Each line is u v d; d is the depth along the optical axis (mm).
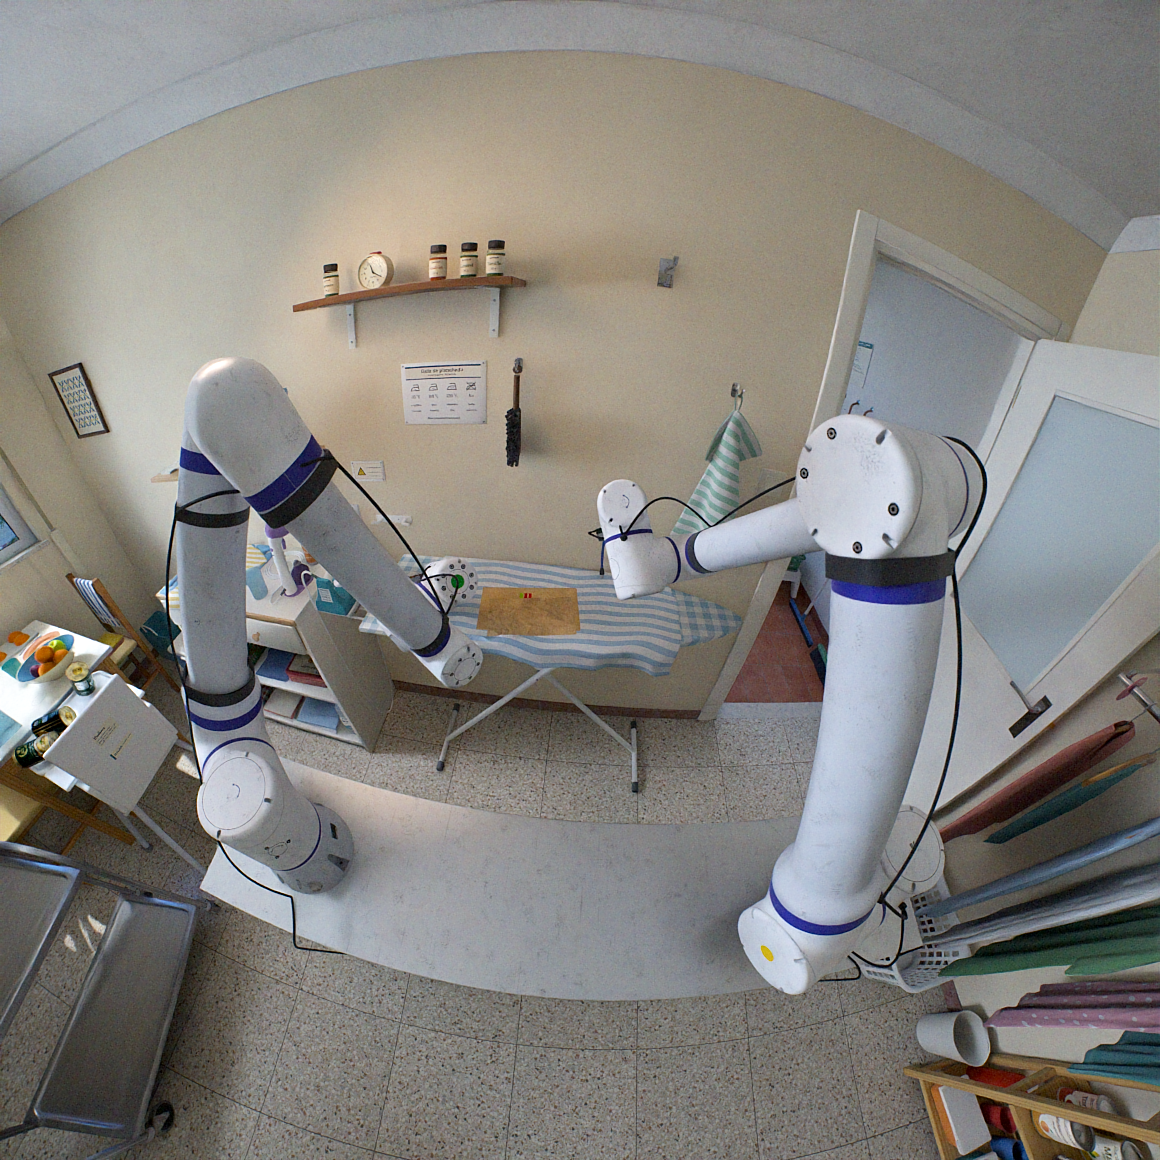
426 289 718
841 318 797
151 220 555
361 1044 672
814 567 2613
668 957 512
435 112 522
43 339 690
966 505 263
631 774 1669
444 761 1634
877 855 310
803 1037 741
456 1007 837
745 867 651
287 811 454
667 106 515
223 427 269
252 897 471
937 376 1301
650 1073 698
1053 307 599
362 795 709
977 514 246
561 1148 516
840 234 659
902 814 461
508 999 885
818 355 888
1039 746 763
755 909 419
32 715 628
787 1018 804
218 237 639
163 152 449
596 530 969
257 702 542
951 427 1266
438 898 571
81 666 728
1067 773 535
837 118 468
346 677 1407
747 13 322
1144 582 443
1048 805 479
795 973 324
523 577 1271
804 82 425
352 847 609
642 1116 592
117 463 1093
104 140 373
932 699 1206
